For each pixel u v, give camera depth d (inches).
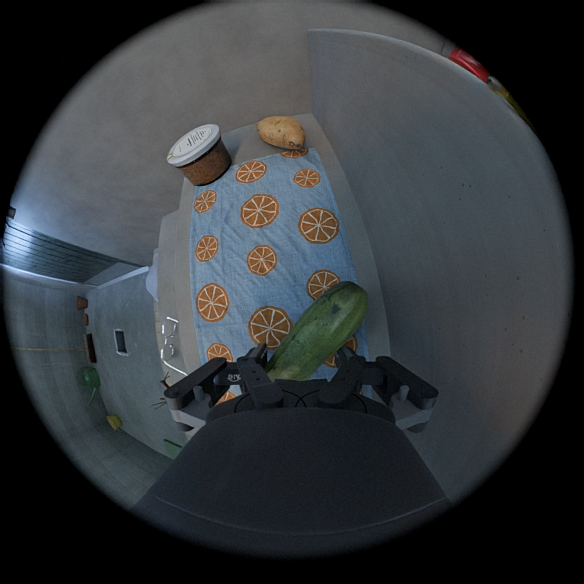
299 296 6.73
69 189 5.41
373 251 6.57
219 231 7.69
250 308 6.89
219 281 7.25
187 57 2.49
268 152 8.33
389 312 5.84
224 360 4.15
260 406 2.12
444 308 2.77
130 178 9.91
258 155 8.37
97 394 28.52
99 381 30.44
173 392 2.21
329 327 4.63
